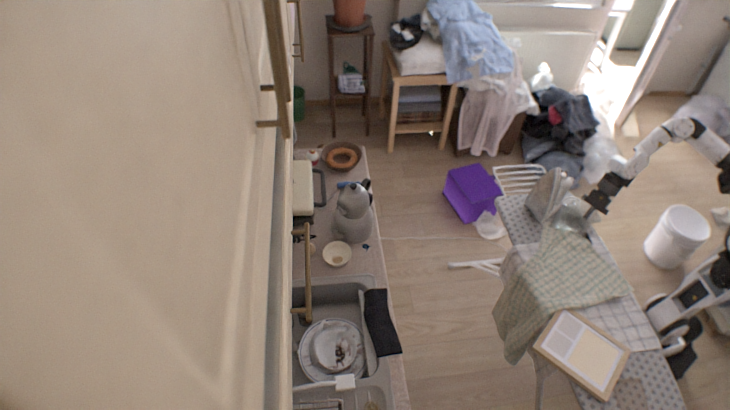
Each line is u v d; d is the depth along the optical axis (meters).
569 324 1.368
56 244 0.094
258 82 0.463
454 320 2.352
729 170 1.379
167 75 0.181
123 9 0.137
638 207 3.005
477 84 2.765
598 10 3.373
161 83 0.173
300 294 1.477
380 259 1.536
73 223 0.102
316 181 1.814
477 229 2.823
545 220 1.702
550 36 3.387
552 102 3.079
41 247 0.088
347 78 3.052
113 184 0.127
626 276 2.574
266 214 0.459
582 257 1.596
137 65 0.149
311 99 3.740
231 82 0.321
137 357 0.131
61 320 0.092
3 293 0.074
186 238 0.194
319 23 3.228
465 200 2.746
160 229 0.164
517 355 1.560
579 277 1.531
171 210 0.177
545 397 2.050
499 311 1.788
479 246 2.723
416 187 3.090
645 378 1.259
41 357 0.083
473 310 2.398
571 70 3.672
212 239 0.239
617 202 3.036
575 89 3.995
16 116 0.087
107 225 0.126
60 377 0.089
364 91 3.109
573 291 1.488
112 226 0.129
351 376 1.202
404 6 3.034
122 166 0.134
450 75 2.817
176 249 0.180
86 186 0.115
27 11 0.085
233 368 0.260
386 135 3.515
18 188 0.081
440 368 2.157
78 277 0.102
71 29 0.104
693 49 3.747
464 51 2.729
